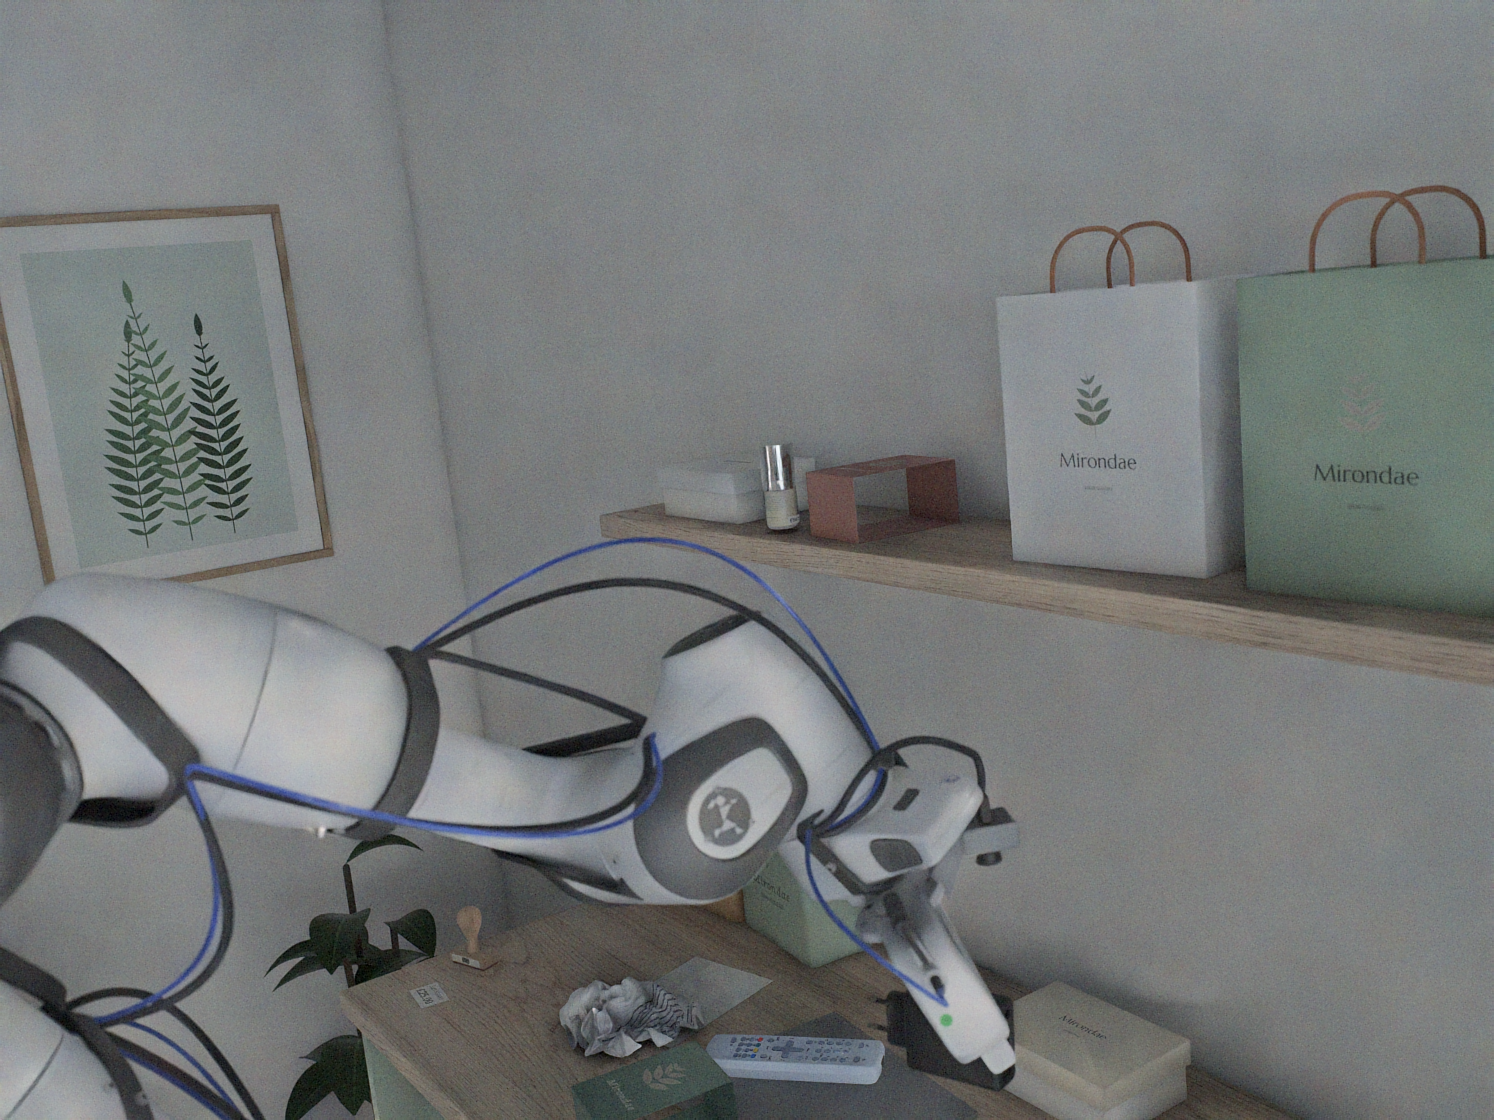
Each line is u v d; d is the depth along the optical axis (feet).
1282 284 3.484
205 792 2.278
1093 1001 4.860
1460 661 3.112
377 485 8.904
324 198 8.553
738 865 2.629
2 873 1.964
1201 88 4.131
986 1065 2.967
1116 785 4.905
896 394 5.459
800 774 2.742
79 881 8.158
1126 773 4.857
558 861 2.895
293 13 8.353
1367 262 3.818
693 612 6.985
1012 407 4.269
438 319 8.821
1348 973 4.285
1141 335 3.889
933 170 5.075
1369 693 4.051
